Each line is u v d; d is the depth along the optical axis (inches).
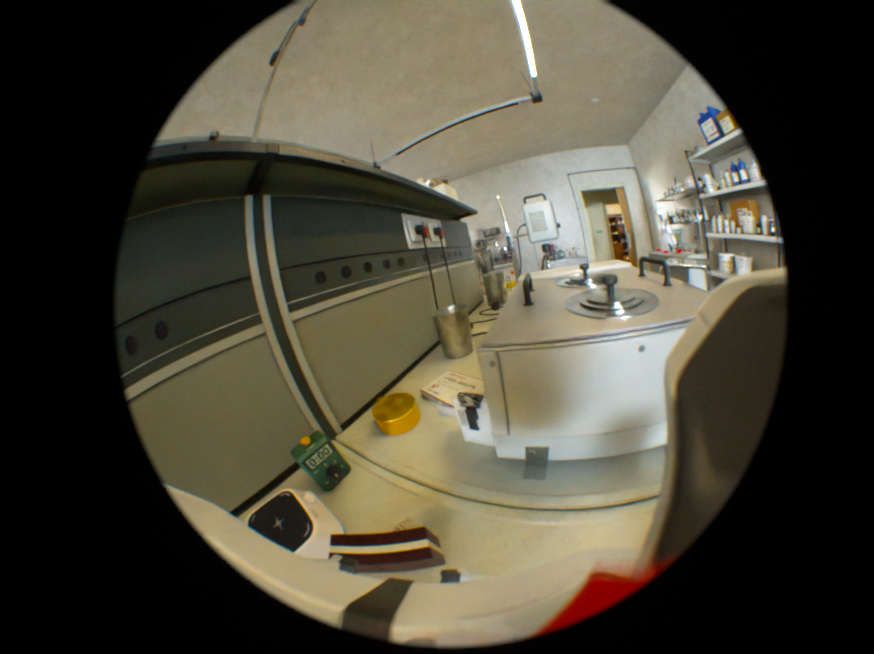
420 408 16.59
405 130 72.50
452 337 24.19
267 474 6.95
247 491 4.75
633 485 4.27
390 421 13.13
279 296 11.43
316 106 37.10
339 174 14.86
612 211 236.71
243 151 5.30
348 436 13.61
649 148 58.54
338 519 5.86
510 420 8.19
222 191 7.01
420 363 26.00
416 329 26.95
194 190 4.35
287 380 11.03
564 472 7.20
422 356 27.51
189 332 4.81
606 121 61.83
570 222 126.14
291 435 10.11
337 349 15.99
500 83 46.79
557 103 56.46
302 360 12.54
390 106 52.78
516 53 29.34
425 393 17.91
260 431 8.00
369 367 18.97
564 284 14.31
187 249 4.58
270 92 19.51
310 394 12.62
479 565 3.50
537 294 13.74
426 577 3.03
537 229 32.34
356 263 18.93
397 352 23.05
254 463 6.48
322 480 7.66
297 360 12.25
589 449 6.78
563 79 38.80
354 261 18.71
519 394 7.64
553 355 6.62
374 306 20.80
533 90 37.93
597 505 4.47
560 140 94.11
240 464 5.46
